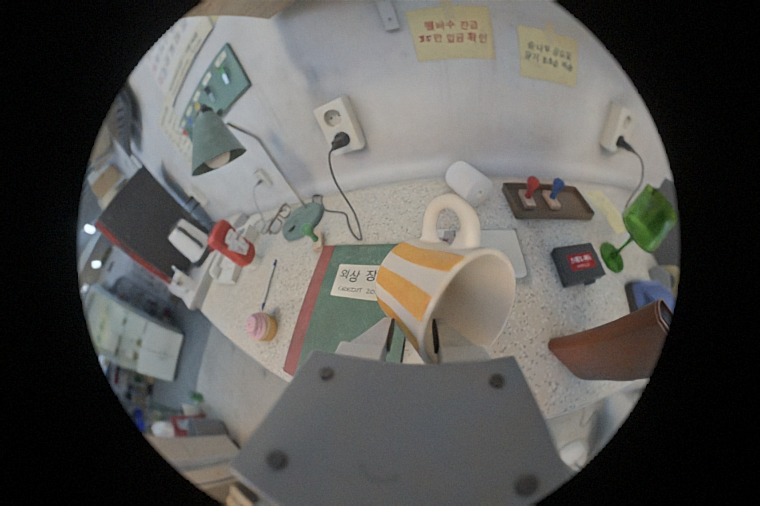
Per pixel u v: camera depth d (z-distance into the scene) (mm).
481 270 118
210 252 553
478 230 84
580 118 133
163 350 913
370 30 140
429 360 76
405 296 94
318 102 271
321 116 268
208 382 882
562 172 257
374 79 225
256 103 258
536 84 138
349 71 213
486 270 112
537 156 260
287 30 123
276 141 357
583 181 236
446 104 243
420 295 80
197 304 416
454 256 82
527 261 210
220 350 1108
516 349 150
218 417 630
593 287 131
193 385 860
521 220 254
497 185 323
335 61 194
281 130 330
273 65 185
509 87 170
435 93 230
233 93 212
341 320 236
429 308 71
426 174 397
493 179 338
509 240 225
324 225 415
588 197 209
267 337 249
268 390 806
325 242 375
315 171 439
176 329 1337
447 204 102
